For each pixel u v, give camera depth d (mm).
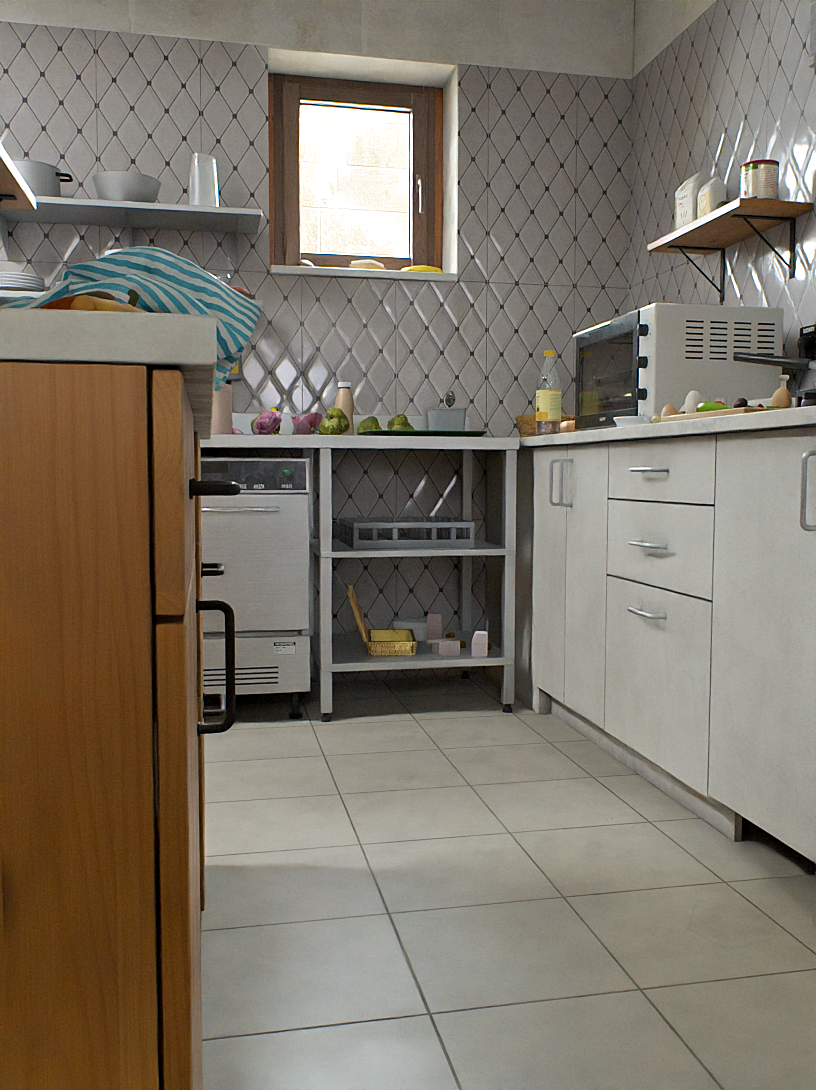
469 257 3667
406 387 3651
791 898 1805
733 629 1946
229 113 3451
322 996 1464
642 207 3667
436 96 3830
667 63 3455
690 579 2117
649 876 1902
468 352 3691
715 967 1553
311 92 3703
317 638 3528
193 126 3428
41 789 569
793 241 2720
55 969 578
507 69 3647
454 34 3610
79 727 572
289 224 3720
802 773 1724
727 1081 1262
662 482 2242
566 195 3728
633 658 2407
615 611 2511
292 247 3729
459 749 2770
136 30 3381
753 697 1877
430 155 3836
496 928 1684
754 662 1872
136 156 3396
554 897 1807
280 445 2956
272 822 2190
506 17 3647
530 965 1558
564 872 1920
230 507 2912
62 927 577
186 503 640
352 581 3659
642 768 2515
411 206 3820
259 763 2633
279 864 1956
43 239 3352
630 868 1940
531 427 3292
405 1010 1427
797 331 2715
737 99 3005
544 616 3044
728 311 2601
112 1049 589
